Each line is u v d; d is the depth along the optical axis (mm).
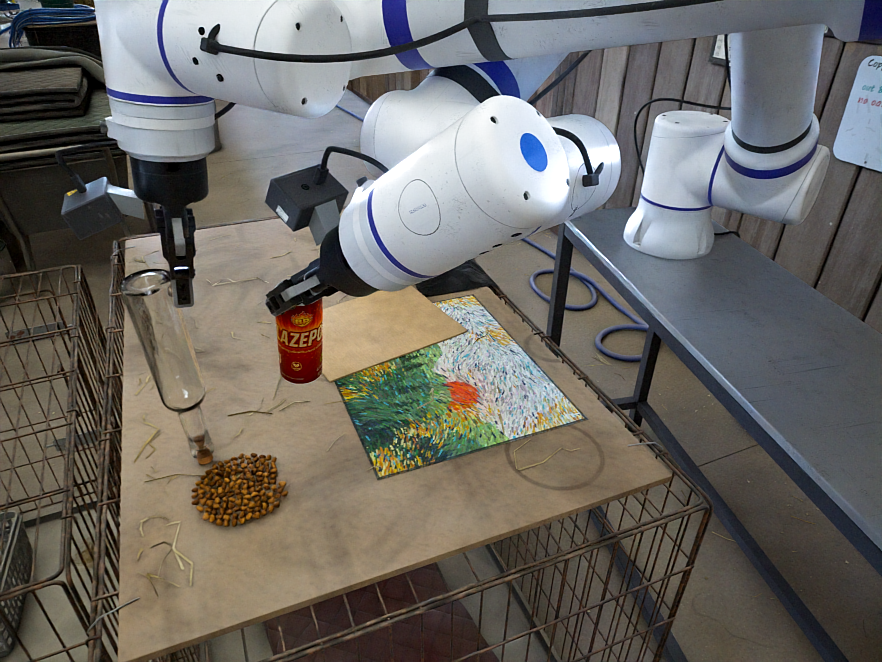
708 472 1949
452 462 879
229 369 1059
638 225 1433
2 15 11347
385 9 583
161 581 718
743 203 1269
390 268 536
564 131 530
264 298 1260
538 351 1109
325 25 518
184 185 649
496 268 3099
